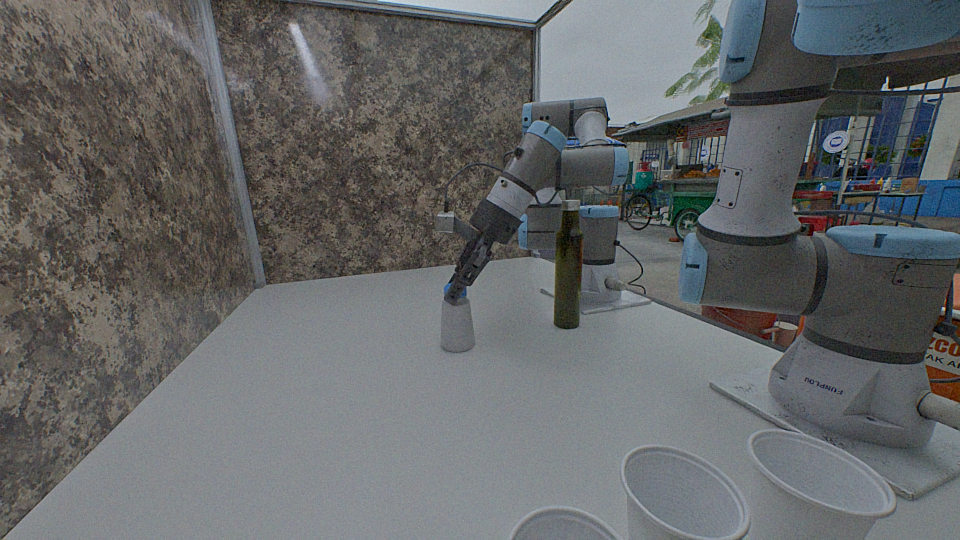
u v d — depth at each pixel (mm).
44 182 355
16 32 344
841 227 364
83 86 423
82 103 418
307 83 922
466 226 530
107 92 464
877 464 313
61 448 340
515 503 296
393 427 394
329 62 927
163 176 574
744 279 366
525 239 764
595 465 332
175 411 436
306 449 365
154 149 557
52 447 331
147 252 509
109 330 419
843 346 350
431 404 433
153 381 489
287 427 400
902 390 327
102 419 393
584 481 315
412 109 1021
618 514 283
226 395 466
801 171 4429
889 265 315
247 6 845
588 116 670
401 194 1068
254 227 957
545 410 414
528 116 718
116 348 427
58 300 356
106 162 447
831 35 145
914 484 292
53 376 340
